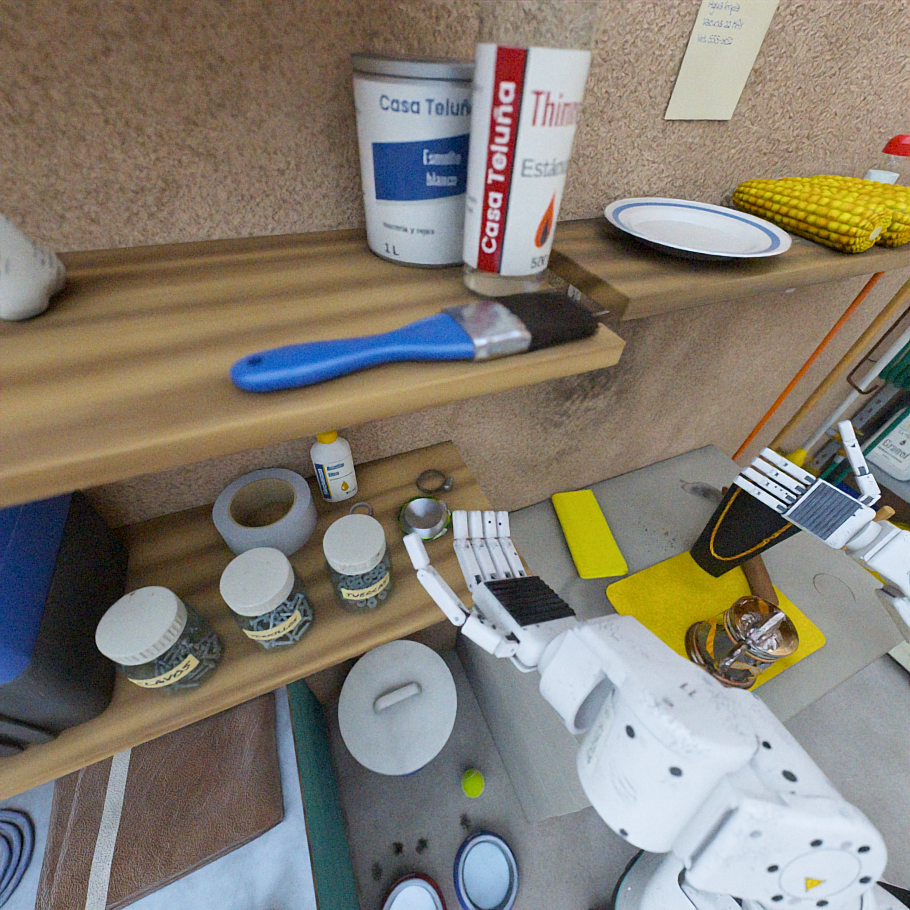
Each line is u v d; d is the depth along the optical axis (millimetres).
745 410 1076
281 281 311
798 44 461
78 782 628
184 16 276
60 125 287
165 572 491
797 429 1342
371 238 348
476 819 1129
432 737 949
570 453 867
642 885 814
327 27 306
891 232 462
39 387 210
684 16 396
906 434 1368
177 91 298
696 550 849
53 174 301
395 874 1047
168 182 329
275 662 428
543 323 251
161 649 346
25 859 578
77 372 221
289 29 299
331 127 347
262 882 580
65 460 178
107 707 393
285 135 338
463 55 349
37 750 367
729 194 567
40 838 599
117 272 308
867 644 756
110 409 201
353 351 224
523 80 215
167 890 570
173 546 516
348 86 334
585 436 845
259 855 599
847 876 238
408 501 564
